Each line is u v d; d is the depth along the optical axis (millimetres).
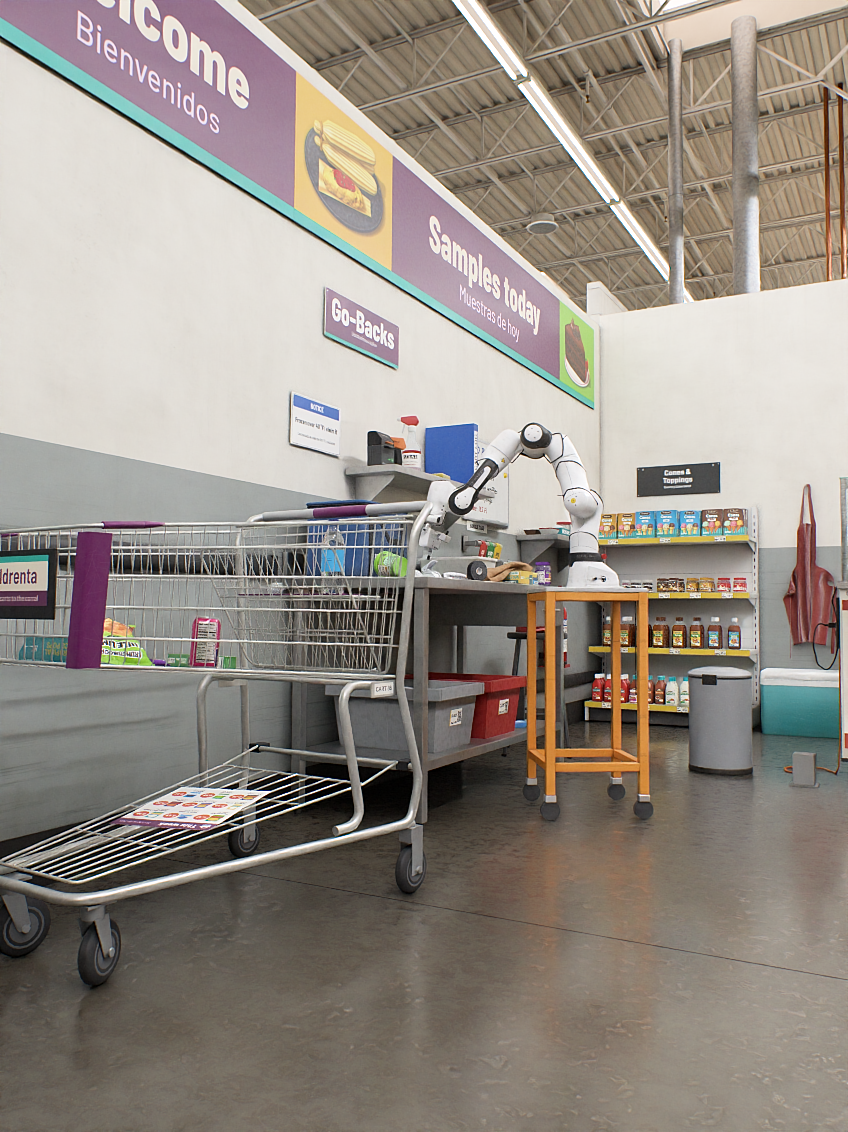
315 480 3715
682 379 6766
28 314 2530
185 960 2004
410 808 2502
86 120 2721
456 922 2262
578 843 3049
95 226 2743
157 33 2967
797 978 1929
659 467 6806
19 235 2509
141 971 1941
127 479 2834
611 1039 1646
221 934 2166
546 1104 1427
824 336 6321
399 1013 1747
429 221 4605
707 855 2909
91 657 1777
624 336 6990
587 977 1926
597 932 2199
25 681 2498
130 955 2030
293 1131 1348
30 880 2496
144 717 2876
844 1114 1405
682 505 6718
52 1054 1576
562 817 3436
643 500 6856
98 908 1842
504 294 5426
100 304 2754
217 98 3217
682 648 6287
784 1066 1553
